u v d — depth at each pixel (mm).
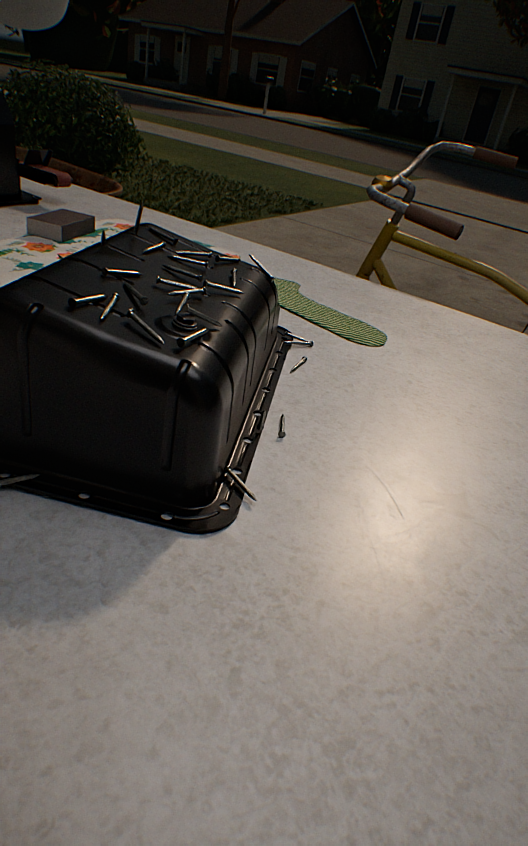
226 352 418
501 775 281
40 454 411
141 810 243
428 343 786
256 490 447
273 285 612
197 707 288
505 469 534
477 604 380
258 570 375
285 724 287
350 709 300
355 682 314
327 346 717
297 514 430
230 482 446
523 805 270
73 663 297
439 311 921
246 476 453
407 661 332
